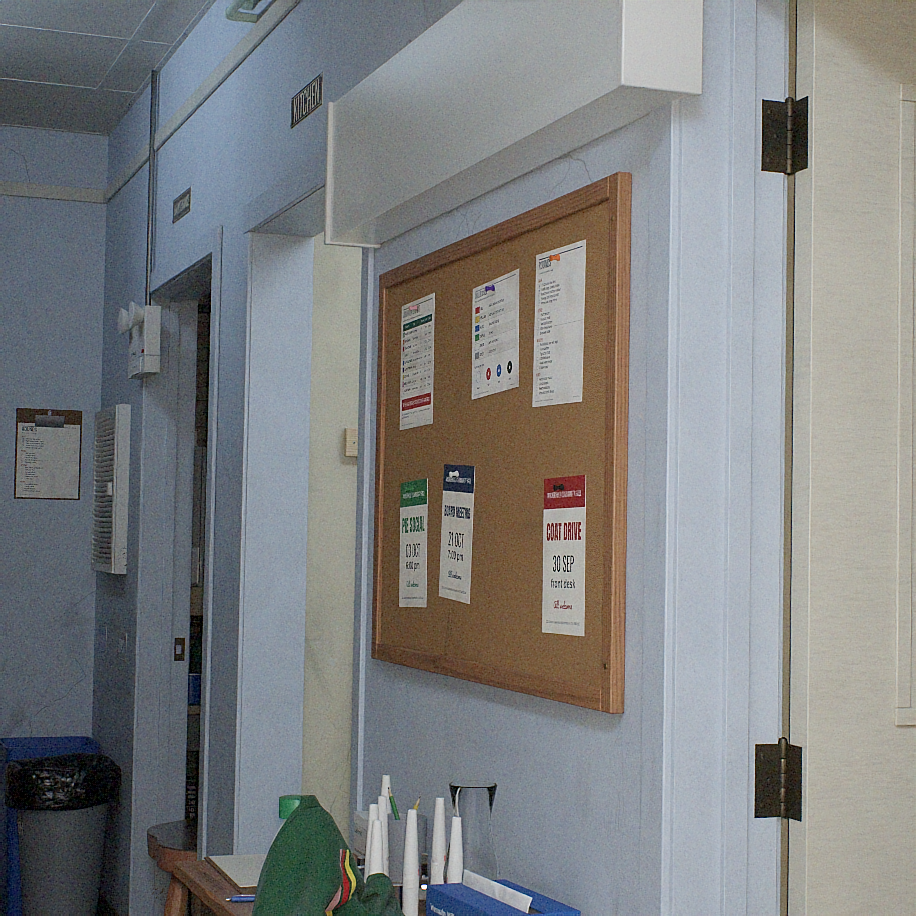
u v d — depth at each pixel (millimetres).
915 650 2168
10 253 6176
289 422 4219
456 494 2803
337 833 2459
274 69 4067
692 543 2126
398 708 3080
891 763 2151
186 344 5477
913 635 2168
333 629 4347
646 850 2145
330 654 4342
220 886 2784
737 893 2118
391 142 2907
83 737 6154
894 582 2162
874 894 2136
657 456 2153
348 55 3506
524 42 2369
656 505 2151
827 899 2115
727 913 2112
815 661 2122
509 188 2674
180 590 5442
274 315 4216
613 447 2251
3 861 5900
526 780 2534
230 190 4450
